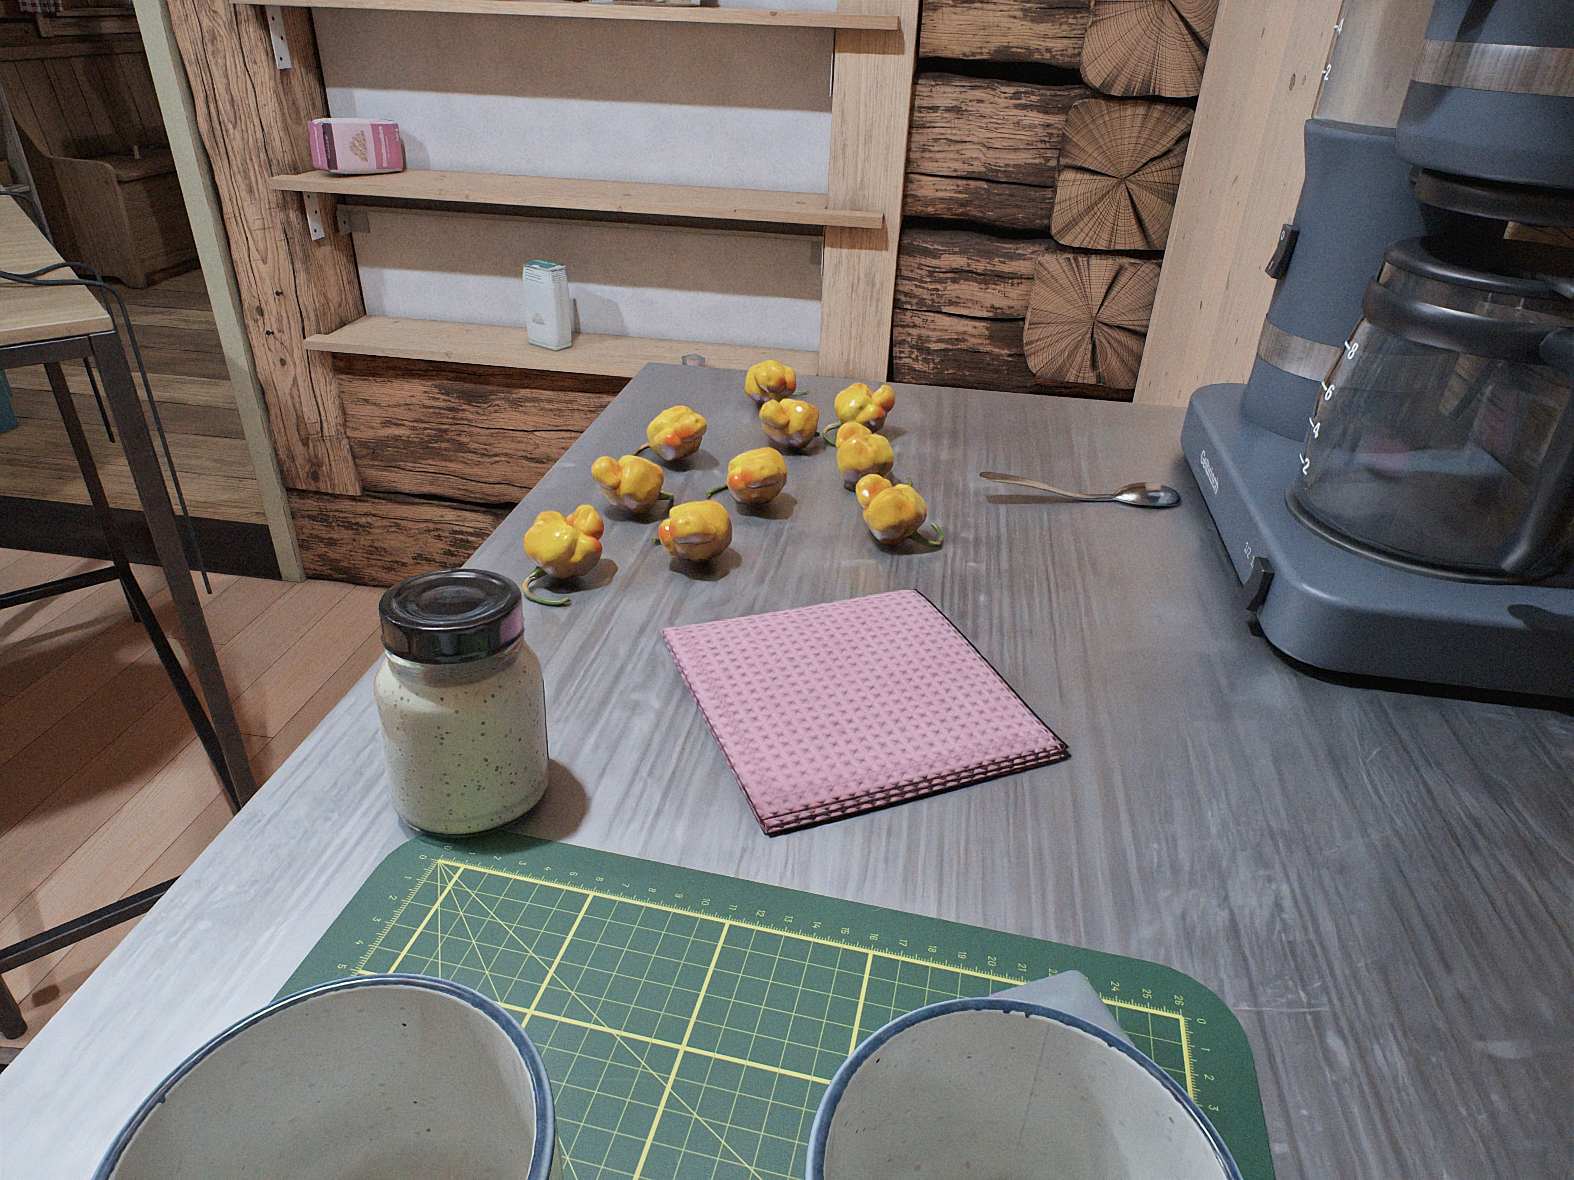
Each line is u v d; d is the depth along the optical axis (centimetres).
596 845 38.2
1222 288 127.6
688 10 155.4
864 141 165.4
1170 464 71.4
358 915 34.7
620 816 39.6
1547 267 47.8
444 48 182.1
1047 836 39.4
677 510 55.7
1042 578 56.9
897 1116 25.1
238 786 135.7
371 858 37.3
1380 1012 32.9
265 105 178.3
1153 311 167.8
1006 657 50.0
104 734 182.9
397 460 211.5
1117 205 164.2
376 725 43.9
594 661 48.6
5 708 188.4
